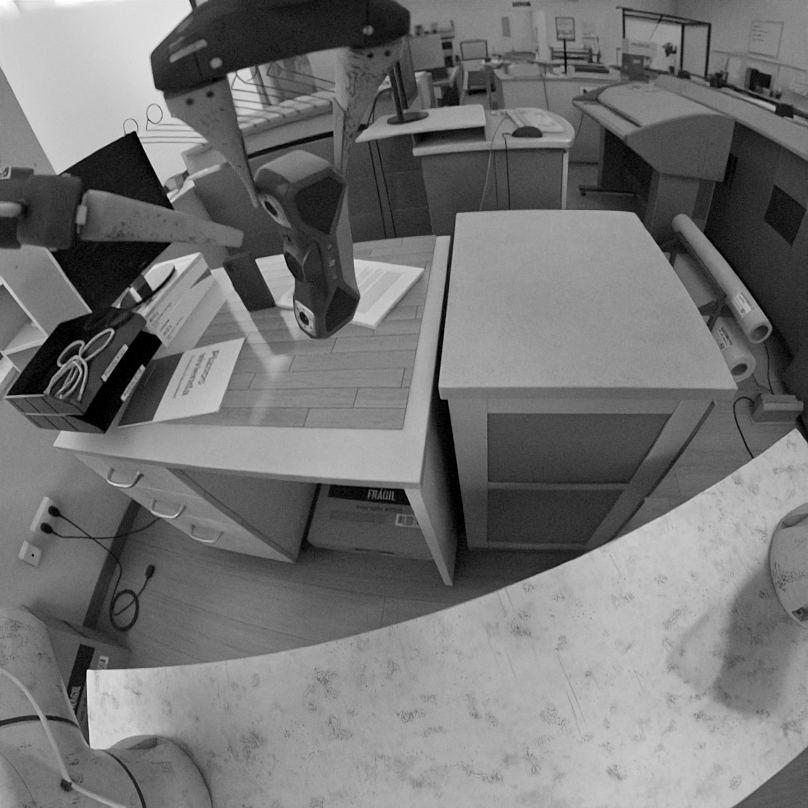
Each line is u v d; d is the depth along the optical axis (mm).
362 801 306
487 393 546
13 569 879
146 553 1399
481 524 980
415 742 350
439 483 785
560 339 566
